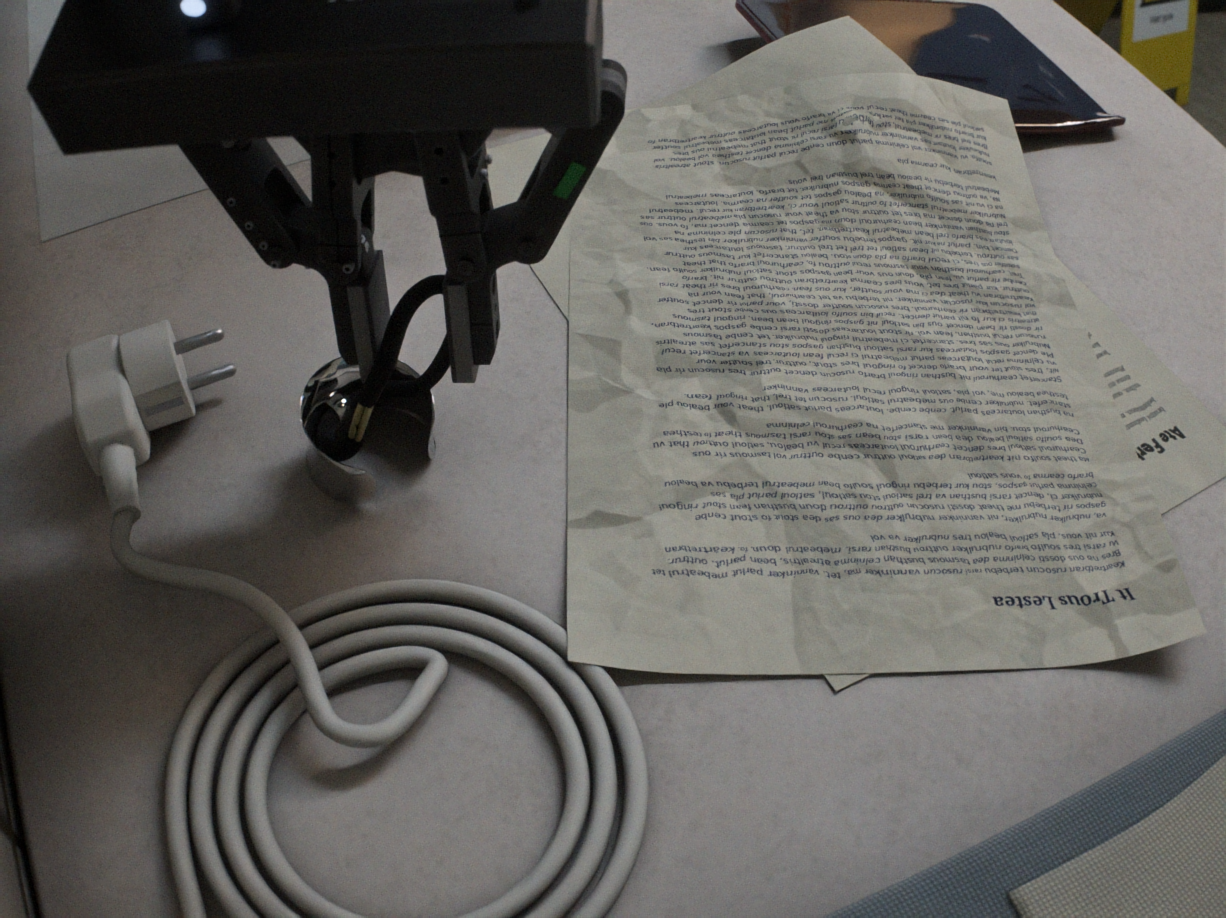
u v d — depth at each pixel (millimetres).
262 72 229
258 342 453
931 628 381
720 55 596
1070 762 352
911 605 386
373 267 363
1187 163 565
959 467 424
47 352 448
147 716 350
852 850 333
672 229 500
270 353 449
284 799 336
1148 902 292
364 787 340
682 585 389
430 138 317
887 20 599
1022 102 562
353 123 244
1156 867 298
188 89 232
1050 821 310
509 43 224
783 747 354
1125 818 309
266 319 461
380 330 373
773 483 416
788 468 421
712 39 606
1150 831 306
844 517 408
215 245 490
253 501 405
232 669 356
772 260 489
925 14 615
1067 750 354
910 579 393
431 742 351
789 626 380
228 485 409
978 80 569
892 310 475
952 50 587
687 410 436
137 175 521
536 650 365
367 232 360
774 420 435
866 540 402
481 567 391
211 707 350
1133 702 365
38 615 370
